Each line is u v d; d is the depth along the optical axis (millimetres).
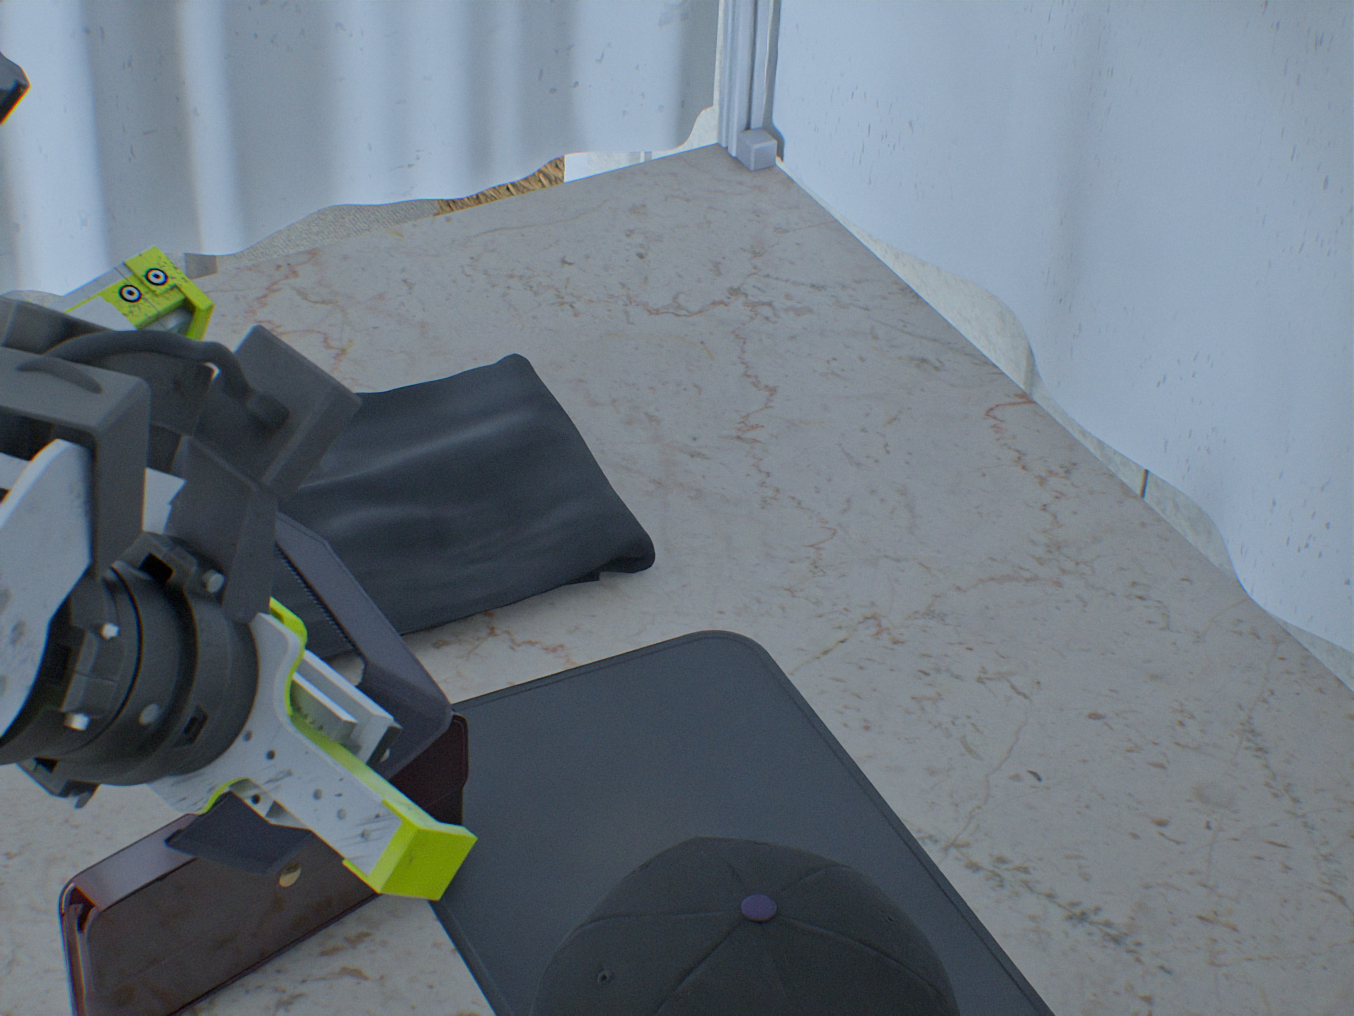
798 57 1776
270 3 1660
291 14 1676
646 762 1397
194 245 1721
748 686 1442
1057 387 1635
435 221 1761
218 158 1686
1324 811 1390
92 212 1647
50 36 1583
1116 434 1602
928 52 1669
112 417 735
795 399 1633
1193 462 1563
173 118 1669
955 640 1477
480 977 1286
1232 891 1346
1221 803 1391
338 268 1718
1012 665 1463
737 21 1777
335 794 837
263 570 849
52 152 1627
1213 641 1484
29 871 1328
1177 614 1499
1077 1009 1286
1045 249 1640
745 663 1455
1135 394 1578
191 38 1637
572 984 1184
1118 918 1330
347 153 1751
